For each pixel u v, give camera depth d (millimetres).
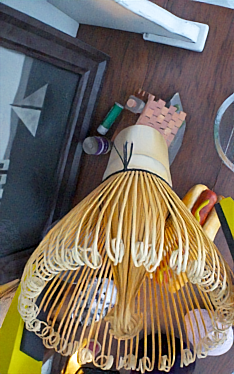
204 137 410
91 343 505
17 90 345
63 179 464
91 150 419
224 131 399
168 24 362
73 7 374
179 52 407
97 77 437
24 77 346
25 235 450
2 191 382
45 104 391
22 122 370
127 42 432
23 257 446
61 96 410
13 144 370
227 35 380
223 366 434
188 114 414
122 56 437
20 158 389
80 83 423
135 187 92
